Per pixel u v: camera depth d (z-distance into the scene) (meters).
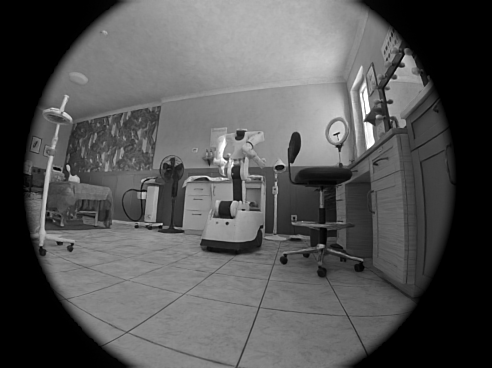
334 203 2.723
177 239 2.253
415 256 0.697
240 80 3.244
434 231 0.577
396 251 0.791
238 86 3.398
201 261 1.336
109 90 3.506
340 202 1.853
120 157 4.047
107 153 4.185
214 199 2.693
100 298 0.638
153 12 1.948
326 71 2.870
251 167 3.131
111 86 3.381
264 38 2.352
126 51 2.546
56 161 4.408
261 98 3.310
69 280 0.729
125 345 0.406
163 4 1.853
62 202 2.120
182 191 3.387
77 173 4.370
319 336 0.503
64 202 2.119
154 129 3.919
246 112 3.338
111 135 4.252
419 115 0.658
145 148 3.895
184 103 3.727
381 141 0.921
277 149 3.080
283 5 1.864
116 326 0.484
